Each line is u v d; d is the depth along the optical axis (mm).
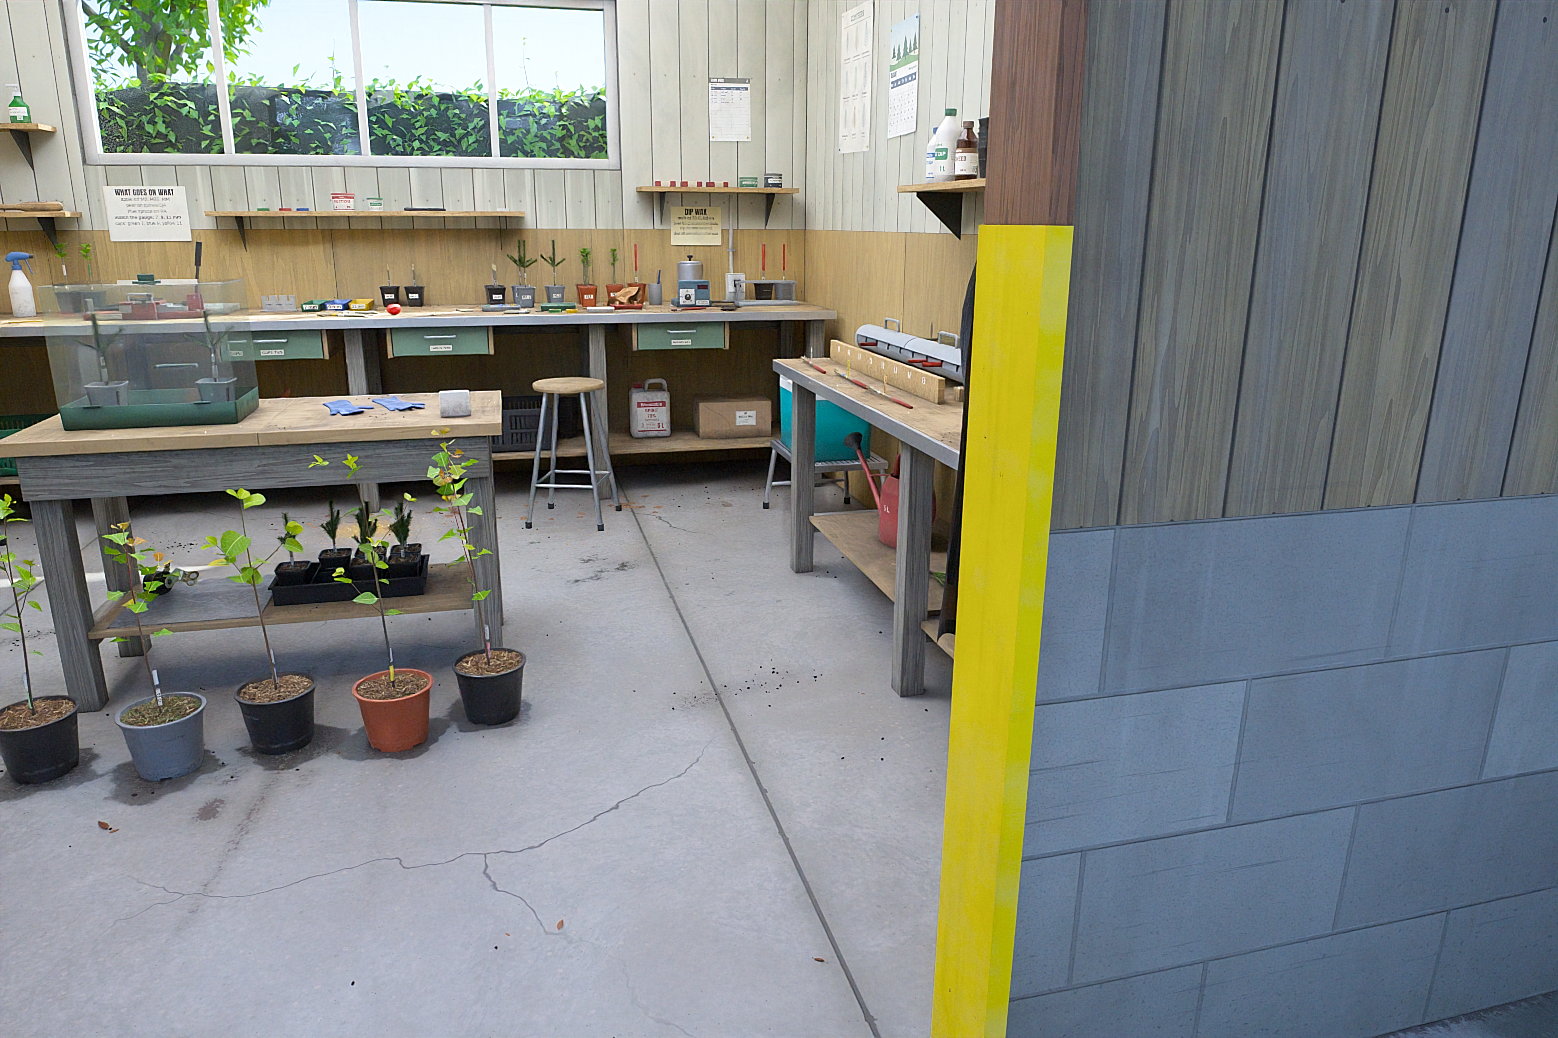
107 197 4572
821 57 4962
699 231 5274
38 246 4558
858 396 2921
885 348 3427
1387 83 1183
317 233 4836
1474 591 1432
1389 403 1307
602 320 4562
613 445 4954
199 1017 1664
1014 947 1392
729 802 2317
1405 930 1589
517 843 2155
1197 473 1260
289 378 4976
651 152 5118
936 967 1557
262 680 2581
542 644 3176
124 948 1821
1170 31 1099
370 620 3354
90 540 4167
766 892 2004
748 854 2125
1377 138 1201
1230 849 1445
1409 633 1421
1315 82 1159
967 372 1378
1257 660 1364
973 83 3419
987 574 1303
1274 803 1442
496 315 4467
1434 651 1443
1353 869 1521
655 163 5136
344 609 2840
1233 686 1365
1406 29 1171
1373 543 1361
